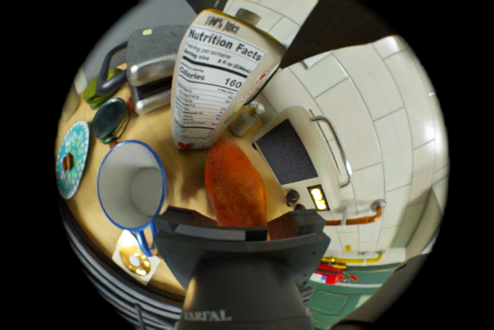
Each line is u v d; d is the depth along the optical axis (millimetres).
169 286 82
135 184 109
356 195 229
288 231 82
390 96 70
